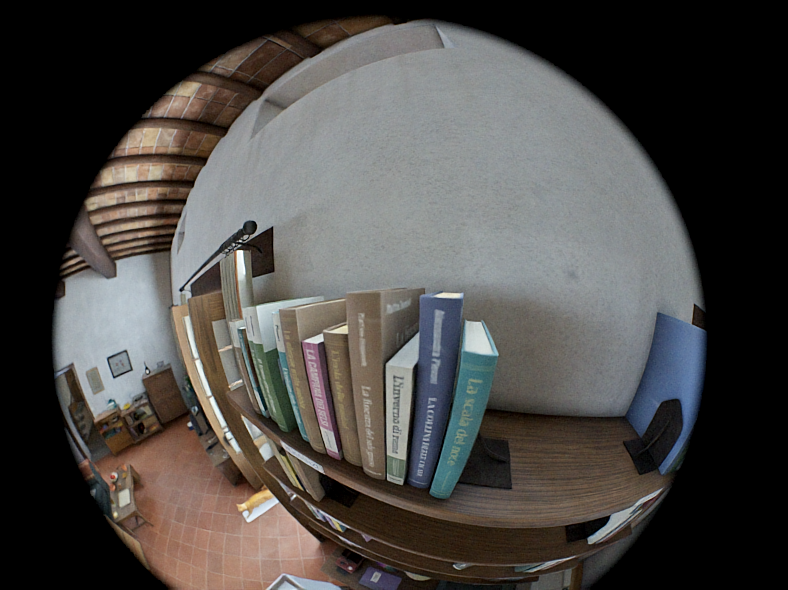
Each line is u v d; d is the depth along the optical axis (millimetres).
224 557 587
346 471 229
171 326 2591
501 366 317
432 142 234
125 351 1468
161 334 2360
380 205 328
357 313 153
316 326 225
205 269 868
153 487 818
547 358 269
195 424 1921
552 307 244
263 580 528
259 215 495
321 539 1166
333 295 443
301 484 420
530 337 277
